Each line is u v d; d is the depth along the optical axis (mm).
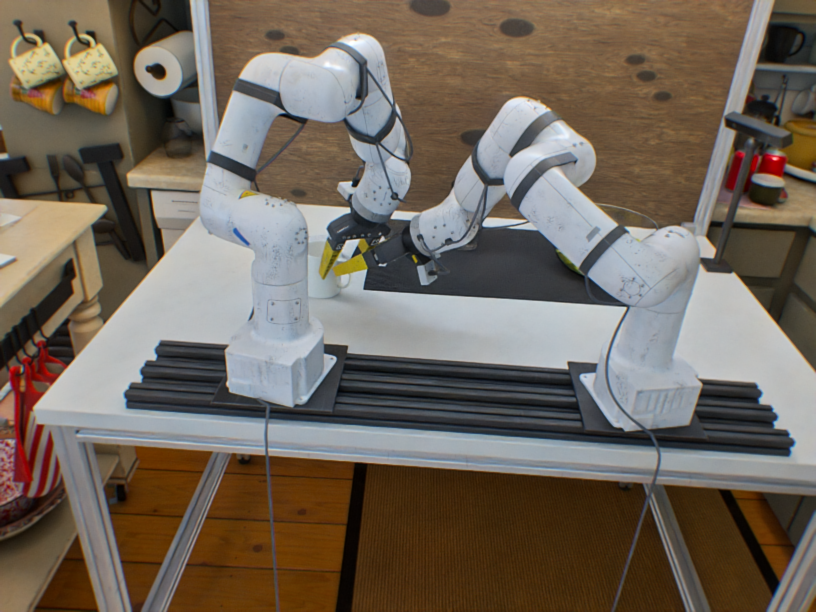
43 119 1796
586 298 1403
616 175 1701
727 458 1000
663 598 1812
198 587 1765
